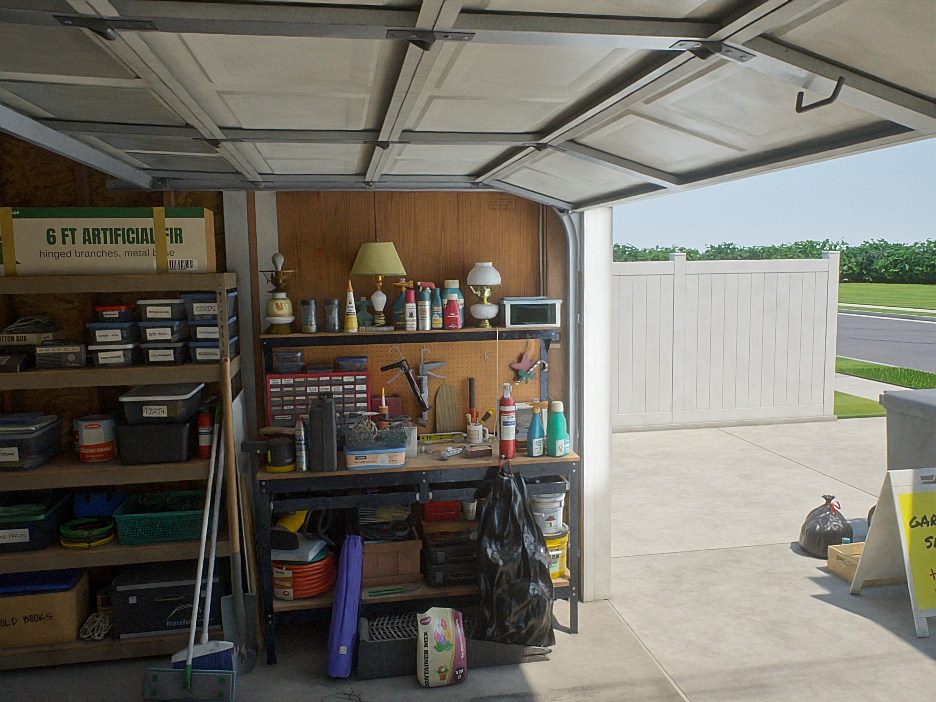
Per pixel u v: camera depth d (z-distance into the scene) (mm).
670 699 3219
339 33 1320
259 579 3810
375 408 3988
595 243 3955
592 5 1290
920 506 3847
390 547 3731
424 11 1212
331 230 3976
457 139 2499
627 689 3299
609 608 4072
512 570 3448
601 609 4061
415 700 3240
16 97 2006
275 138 2401
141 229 3416
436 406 4089
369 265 3764
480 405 4149
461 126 2421
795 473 6578
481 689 3316
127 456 3496
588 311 3975
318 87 1867
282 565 3593
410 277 4073
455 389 4116
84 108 3791
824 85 1467
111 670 3519
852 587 4181
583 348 3996
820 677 3371
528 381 4181
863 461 6933
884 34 1278
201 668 3369
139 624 3596
